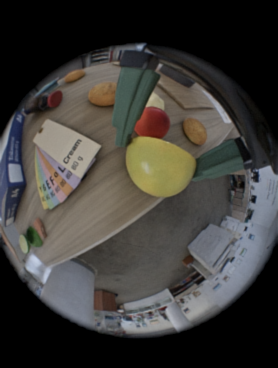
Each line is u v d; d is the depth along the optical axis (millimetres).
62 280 351
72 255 116
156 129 88
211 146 174
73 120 86
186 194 1285
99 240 129
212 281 1713
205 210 1527
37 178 77
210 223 1721
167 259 1443
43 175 80
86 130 98
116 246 1093
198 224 1522
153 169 62
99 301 689
